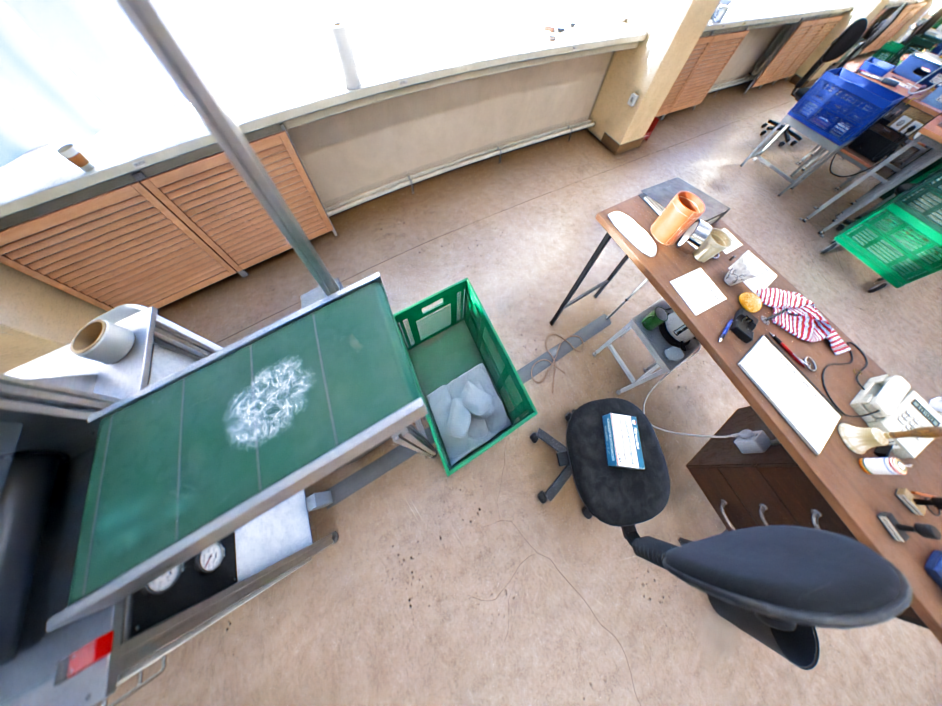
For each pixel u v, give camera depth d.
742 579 0.369
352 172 1.819
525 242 1.886
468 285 0.960
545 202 2.093
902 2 3.617
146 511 0.351
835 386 0.652
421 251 1.824
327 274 0.497
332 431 0.409
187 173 1.134
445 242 1.866
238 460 0.385
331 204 1.915
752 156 2.421
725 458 0.835
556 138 2.549
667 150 2.554
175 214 1.229
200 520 0.349
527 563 1.087
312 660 0.934
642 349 1.537
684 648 0.962
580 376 1.455
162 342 0.621
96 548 0.329
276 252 1.684
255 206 1.414
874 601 0.302
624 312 1.649
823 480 0.549
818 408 0.615
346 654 0.946
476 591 1.043
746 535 0.504
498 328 1.573
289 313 1.594
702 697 0.900
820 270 1.889
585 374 1.460
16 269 1.025
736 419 0.997
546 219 2.003
